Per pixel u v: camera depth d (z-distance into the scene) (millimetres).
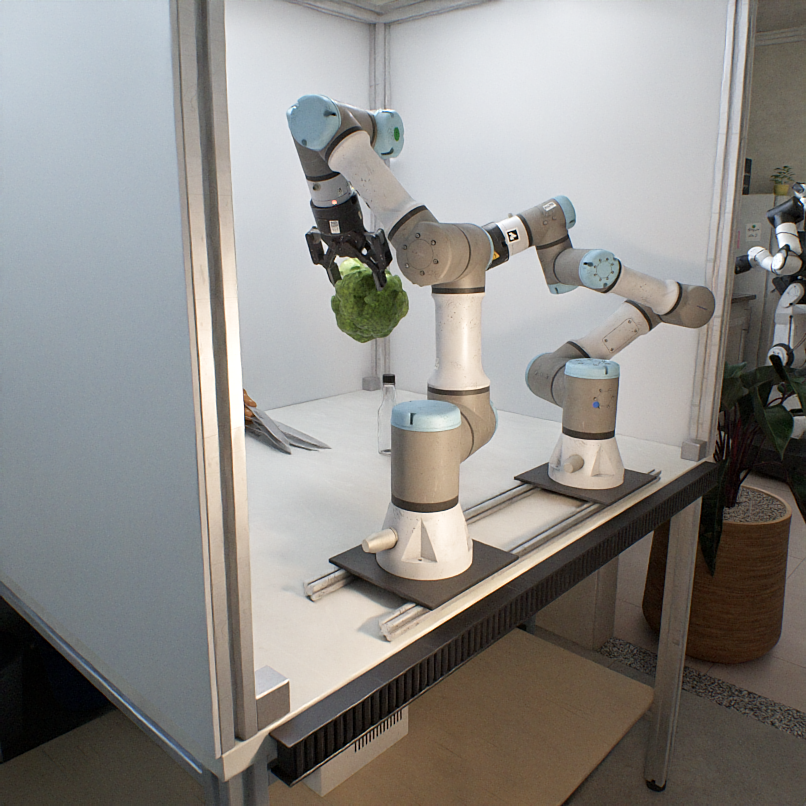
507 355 1792
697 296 1235
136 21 512
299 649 783
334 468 1373
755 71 4857
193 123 510
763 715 1912
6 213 737
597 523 1126
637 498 1233
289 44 1698
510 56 1652
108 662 747
